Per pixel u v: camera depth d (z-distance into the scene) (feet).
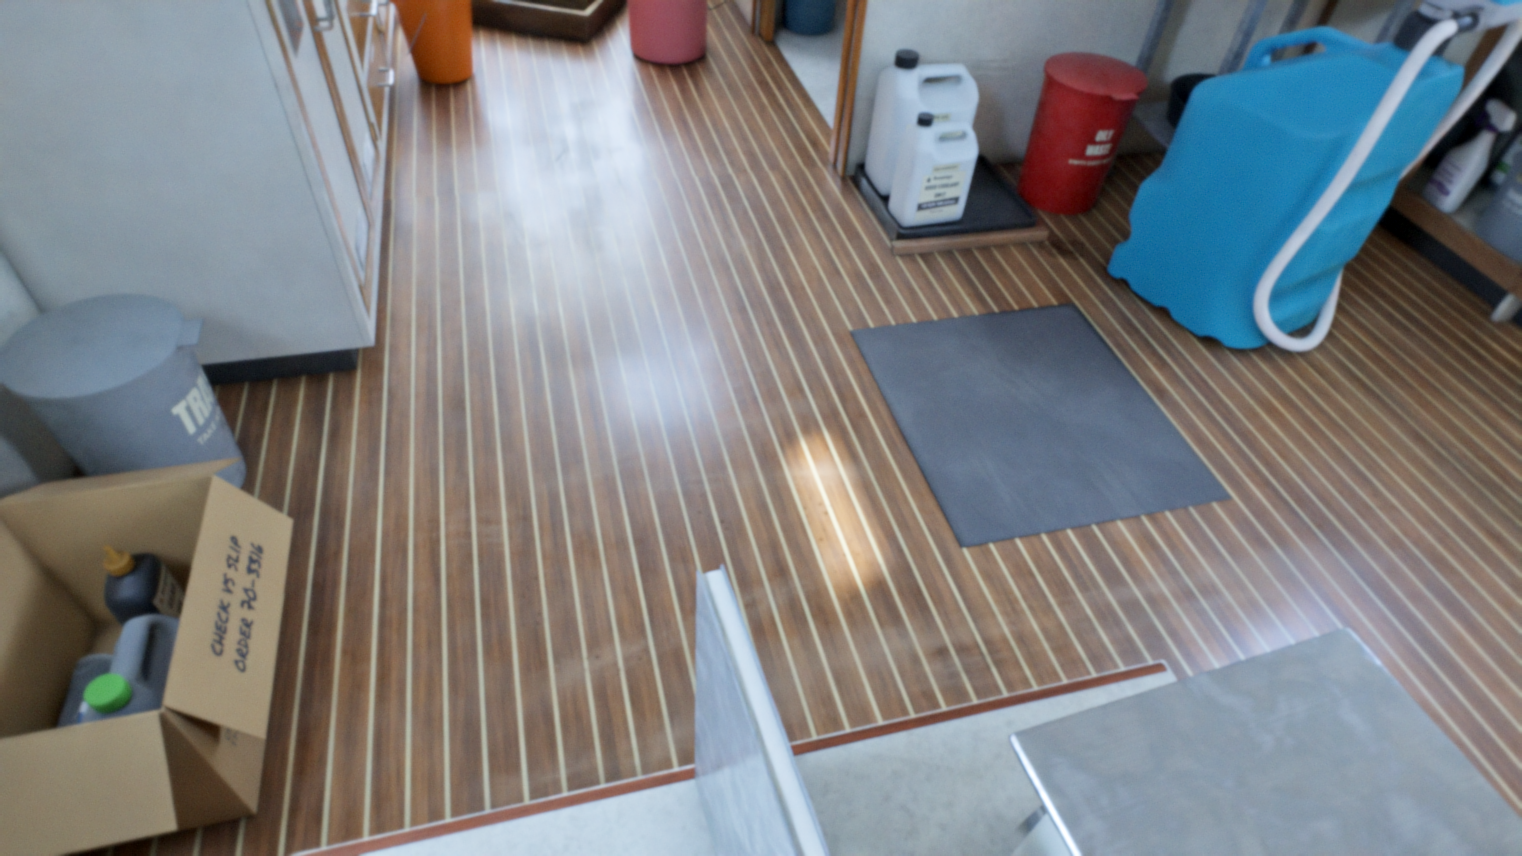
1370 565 5.658
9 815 3.317
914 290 7.438
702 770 1.656
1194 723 1.265
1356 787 1.213
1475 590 5.570
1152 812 1.171
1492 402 6.882
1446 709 4.963
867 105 8.230
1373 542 5.796
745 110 9.554
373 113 7.732
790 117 9.505
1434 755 1.254
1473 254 7.682
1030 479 5.985
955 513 5.731
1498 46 5.959
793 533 5.546
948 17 7.822
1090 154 7.975
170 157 5.004
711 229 7.892
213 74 4.762
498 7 10.415
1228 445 6.355
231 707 3.706
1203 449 6.310
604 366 6.527
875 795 1.807
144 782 3.416
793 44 10.873
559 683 4.735
